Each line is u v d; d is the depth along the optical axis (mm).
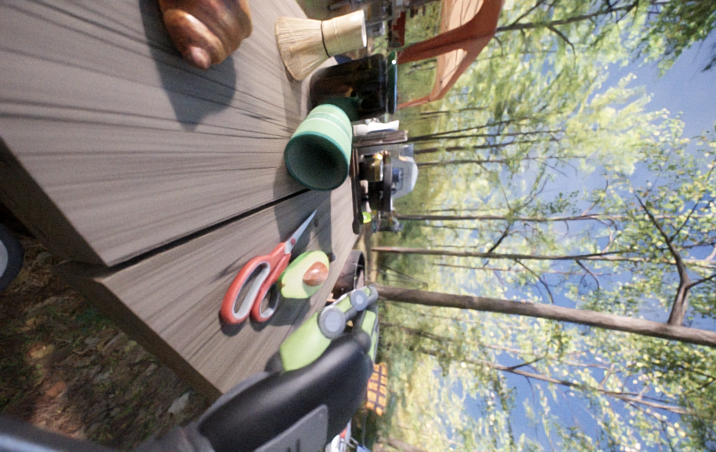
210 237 139
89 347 497
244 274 162
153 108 103
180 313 121
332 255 366
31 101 67
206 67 111
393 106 268
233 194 158
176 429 73
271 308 204
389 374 6484
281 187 224
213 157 139
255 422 76
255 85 176
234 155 157
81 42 77
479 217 12375
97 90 82
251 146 175
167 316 114
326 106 238
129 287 96
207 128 134
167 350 127
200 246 132
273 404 81
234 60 152
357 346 116
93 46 80
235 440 71
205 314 138
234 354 165
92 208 83
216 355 147
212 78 135
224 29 114
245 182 170
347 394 103
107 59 85
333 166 280
